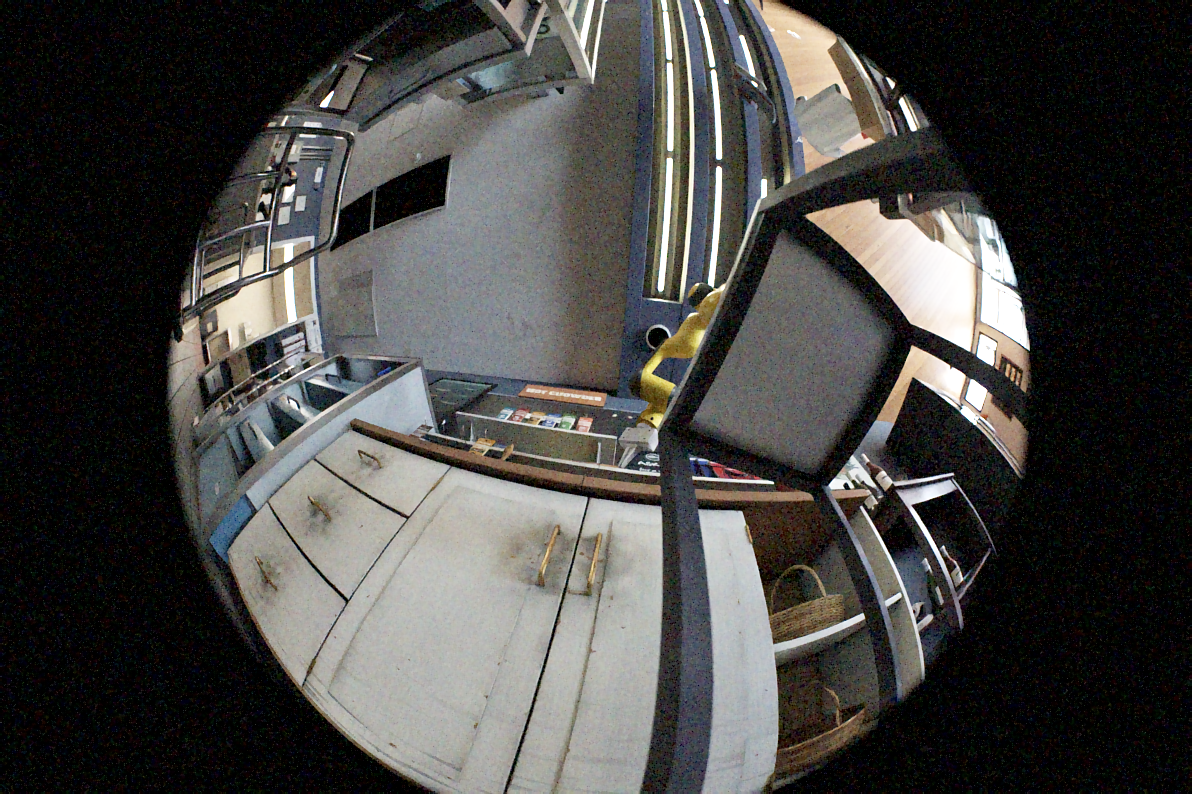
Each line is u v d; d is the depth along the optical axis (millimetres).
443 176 1557
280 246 1230
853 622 217
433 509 491
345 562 293
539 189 1599
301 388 908
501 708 163
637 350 1923
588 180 1533
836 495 518
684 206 1689
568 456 1337
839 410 332
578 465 1026
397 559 353
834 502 326
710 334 320
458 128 1325
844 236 1397
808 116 624
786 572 546
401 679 146
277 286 2331
